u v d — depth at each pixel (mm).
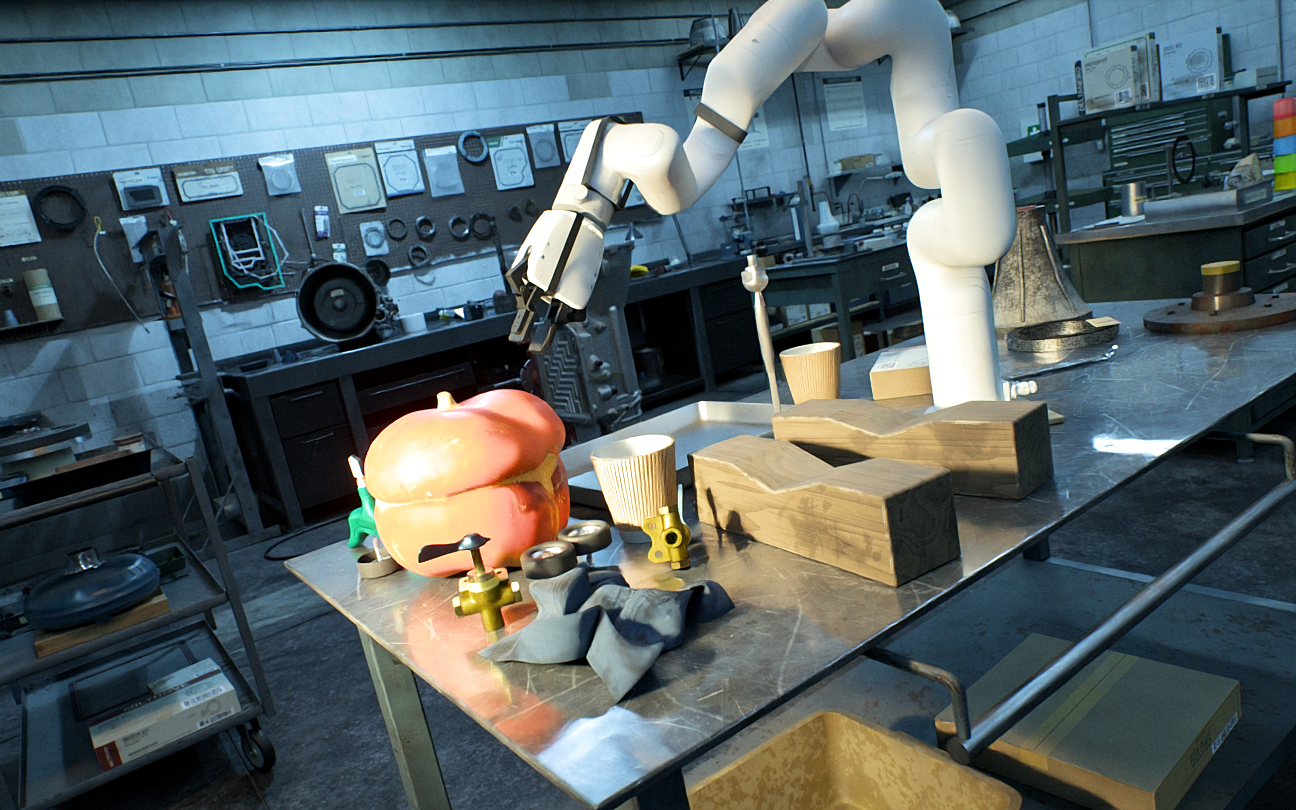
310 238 5792
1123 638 1794
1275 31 7148
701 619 807
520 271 1077
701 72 7588
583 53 6915
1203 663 1657
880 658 759
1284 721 1458
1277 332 1427
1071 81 8537
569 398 3373
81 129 5058
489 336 5416
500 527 971
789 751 1431
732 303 6559
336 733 2516
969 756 701
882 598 783
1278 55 7174
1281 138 3364
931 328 1233
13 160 4887
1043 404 972
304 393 4843
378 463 977
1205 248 3052
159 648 2982
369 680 2817
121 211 5169
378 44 5999
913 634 1983
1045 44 8637
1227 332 1493
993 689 1592
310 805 2181
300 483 4859
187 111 5362
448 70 6294
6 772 2685
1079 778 1351
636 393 3387
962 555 837
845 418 1099
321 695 2778
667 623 772
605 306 3252
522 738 673
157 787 2415
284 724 2633
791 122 8221
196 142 5400
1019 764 1431
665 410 6093
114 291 5173
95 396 5177
